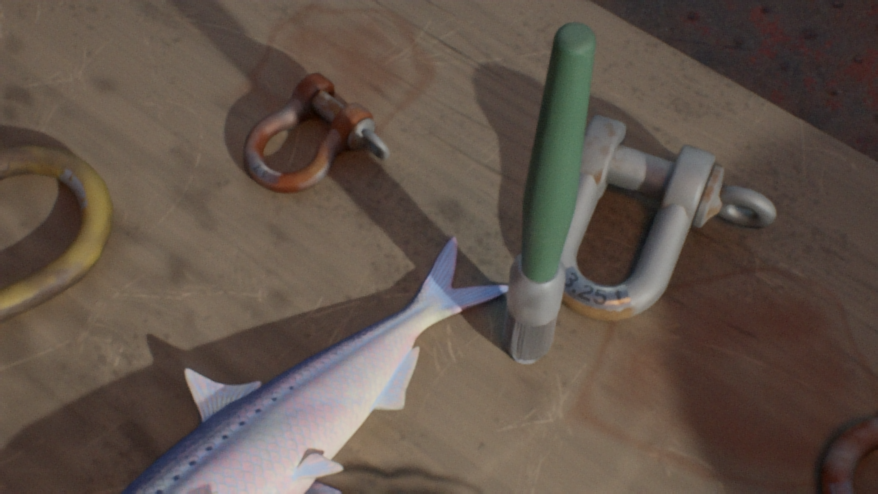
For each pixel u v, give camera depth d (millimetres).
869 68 1694
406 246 540
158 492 446
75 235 530
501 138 572
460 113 580
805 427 494
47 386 505
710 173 561
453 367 509
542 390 503
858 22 1739
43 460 488
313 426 467
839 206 551
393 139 572
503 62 596
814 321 520
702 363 510
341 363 490
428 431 494
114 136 573
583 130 366
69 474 484
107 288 530
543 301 451
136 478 459
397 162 565
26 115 580
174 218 549
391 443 491
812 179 559
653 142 570
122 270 534
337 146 555
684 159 518
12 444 491
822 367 508
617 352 512
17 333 518
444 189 557
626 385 504
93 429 495
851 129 1638
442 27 609
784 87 1676
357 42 603
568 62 334
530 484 482
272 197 555
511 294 459
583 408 499
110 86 589
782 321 520
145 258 538
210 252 539
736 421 496
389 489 480
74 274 521
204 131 575
